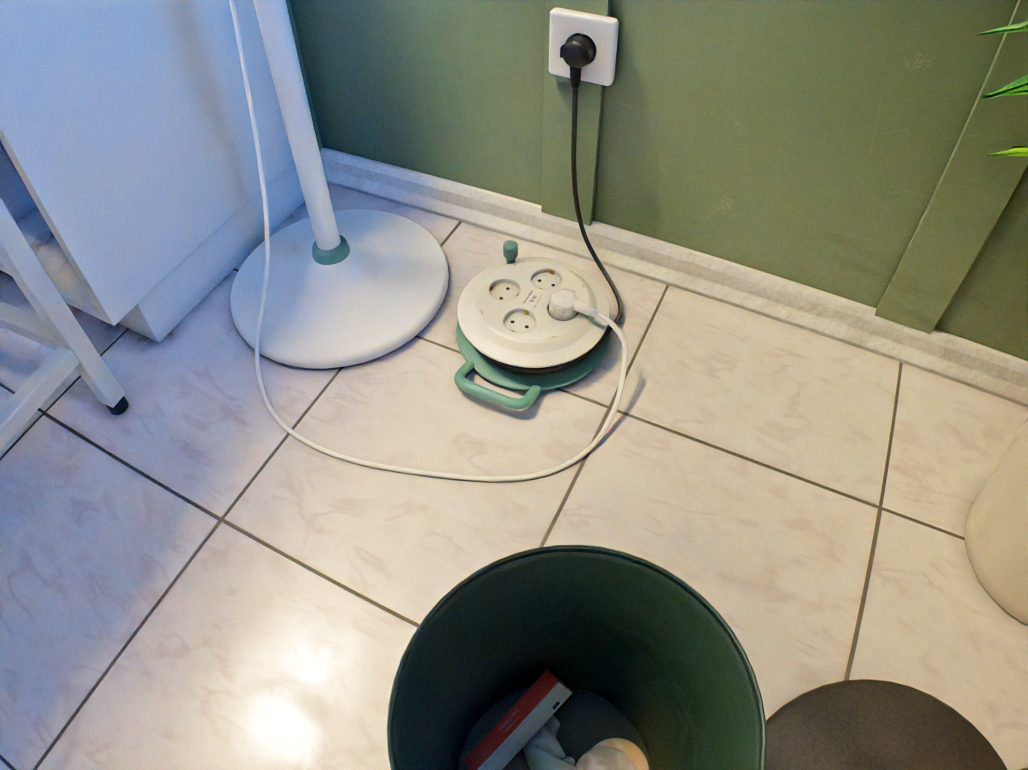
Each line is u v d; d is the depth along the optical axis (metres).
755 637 0.640
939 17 0.577
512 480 0.761
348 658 0.642
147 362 0.895
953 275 0.747
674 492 0.748
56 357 0.729
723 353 0.872
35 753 0.576
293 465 0.786
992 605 0.639
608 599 0.464
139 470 0.787
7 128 0.612
